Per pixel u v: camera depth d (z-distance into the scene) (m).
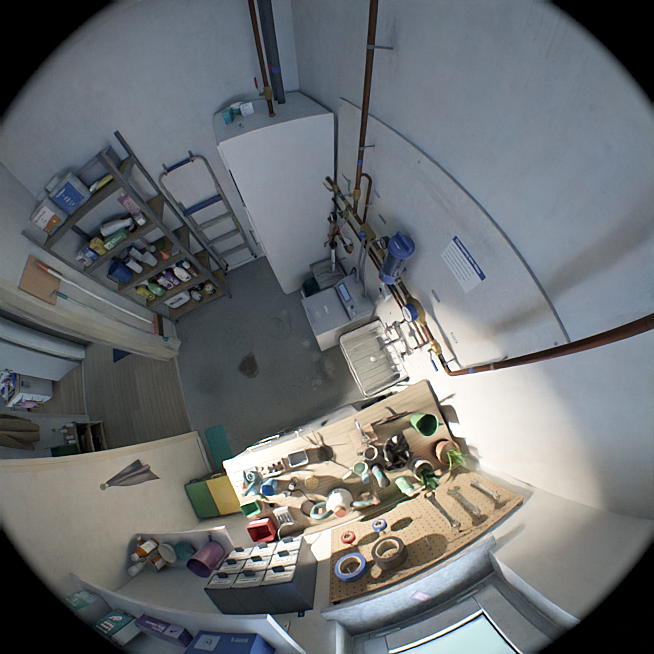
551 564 0.154
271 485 0.816
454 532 0.453
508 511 0.405
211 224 1.551
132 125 0.641
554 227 0.259
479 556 0.320
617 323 0.184
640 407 0.134
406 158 0.534
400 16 0.202
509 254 0.375
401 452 0.924
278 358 1.991
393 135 0.522
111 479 0.674
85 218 0.890
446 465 0.903
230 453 1.690
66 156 0.483
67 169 0.547
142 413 1.779
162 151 0.896
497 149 0.287
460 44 0.177
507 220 0.356
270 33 0.423
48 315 0.654
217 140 0.694
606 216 0.154
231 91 0.777
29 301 0.497
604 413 0.219
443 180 0.456
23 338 1.004
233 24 0.405
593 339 0.200
